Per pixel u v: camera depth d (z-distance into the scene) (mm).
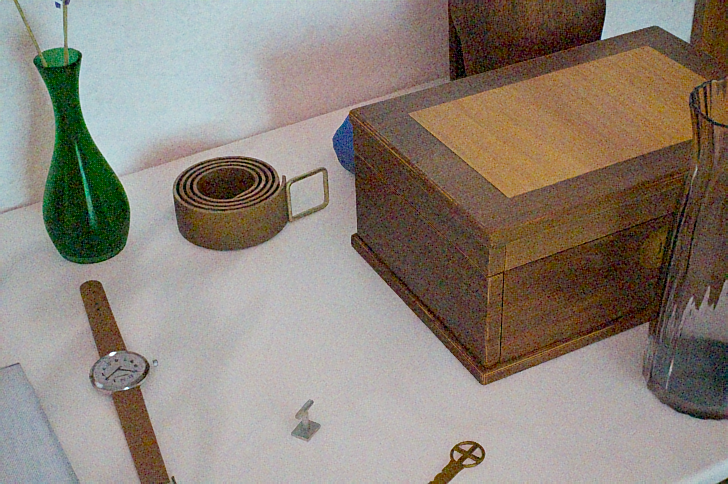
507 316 775
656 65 901
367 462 740
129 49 981
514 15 974
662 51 921
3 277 912
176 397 795
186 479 733
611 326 824
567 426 761
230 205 919
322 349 830
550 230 754
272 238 943
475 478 726
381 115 852
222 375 811
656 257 814
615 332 829
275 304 874
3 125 956
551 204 751
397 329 846
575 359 813
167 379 810
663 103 852
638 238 798
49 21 935
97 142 1007
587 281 795
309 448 752
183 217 930
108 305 874
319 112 1112
